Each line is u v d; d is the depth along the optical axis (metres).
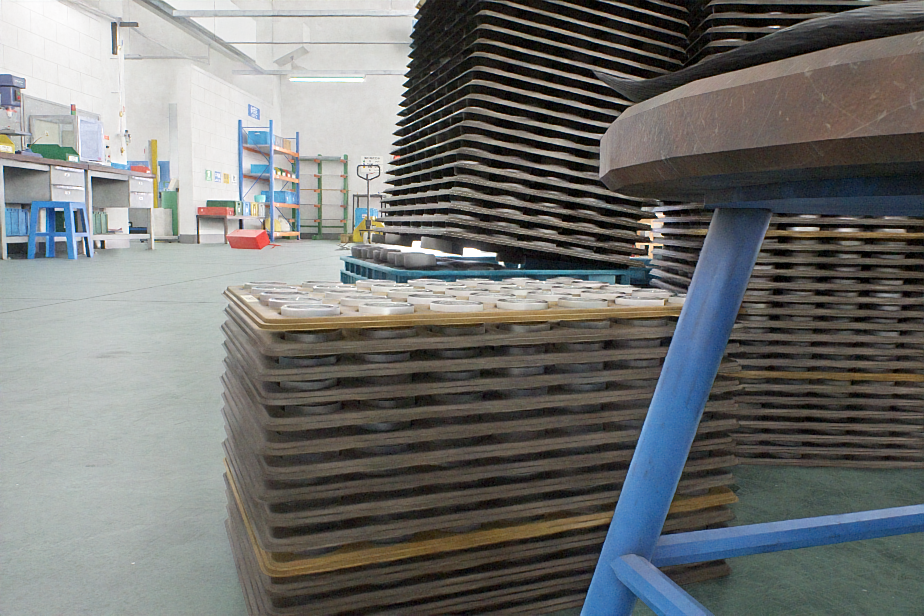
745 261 0.251
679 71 0.215
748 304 0.968
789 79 0.132
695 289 0.258
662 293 0.685
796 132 0.131
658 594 0.250
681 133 0.159
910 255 1.003
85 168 6.670
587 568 0.618
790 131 0.133
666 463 0.267
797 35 0.174
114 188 7.511
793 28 0.174
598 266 1.096
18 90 5.954
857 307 0.963
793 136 0.132
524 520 0.589
